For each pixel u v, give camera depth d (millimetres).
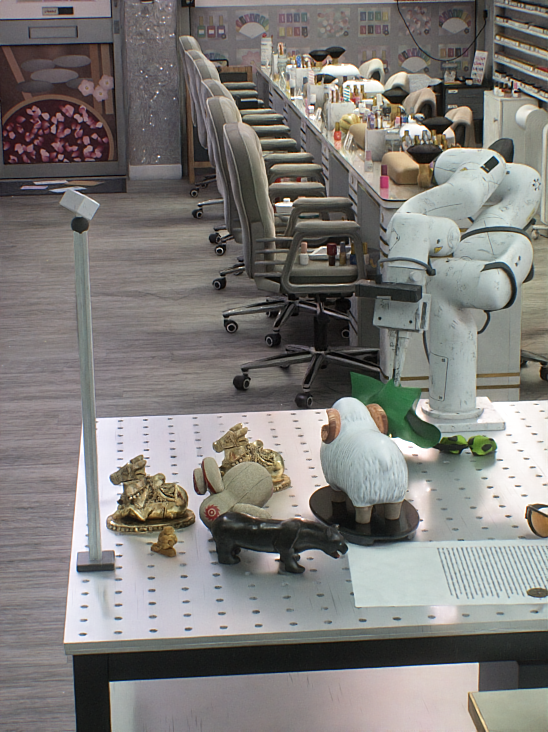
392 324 3144
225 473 2994
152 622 2450
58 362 6670
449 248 3196
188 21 11104
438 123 6533
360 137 6860
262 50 10639
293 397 6136
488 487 3005
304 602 2512
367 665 2448
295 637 2415
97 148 11314
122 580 2607
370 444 2728
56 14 11053
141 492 2808
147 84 11039
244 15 11172
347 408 2821
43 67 11142
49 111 11221
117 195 10617
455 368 3330
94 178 11312
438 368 3343
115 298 7767
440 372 3342
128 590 2568
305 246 6053
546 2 9614
